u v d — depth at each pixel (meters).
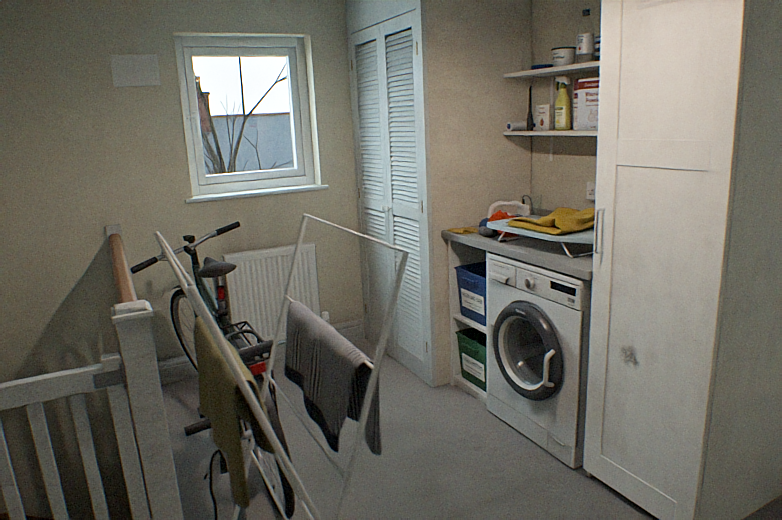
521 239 2.725
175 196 3.250
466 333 3.192
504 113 3.081
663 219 1.827
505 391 2.744
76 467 3.282
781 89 1.635
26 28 2.759
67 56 2.866
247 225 3.476
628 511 2.128
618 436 2.142
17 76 2.782
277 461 1.694
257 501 2.296
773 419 1.999
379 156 3.405
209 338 1.294
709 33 1.590
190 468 2.541
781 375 1.962
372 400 1.181
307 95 3.602
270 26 3.306
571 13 2.803
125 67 2.994
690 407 1.832
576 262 2.260
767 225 1.734
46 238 2.985
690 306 1.785
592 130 2.579
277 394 3.223
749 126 1.595
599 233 2.074
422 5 2.735
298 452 2.636
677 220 1.781
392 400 3.093
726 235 1.645
